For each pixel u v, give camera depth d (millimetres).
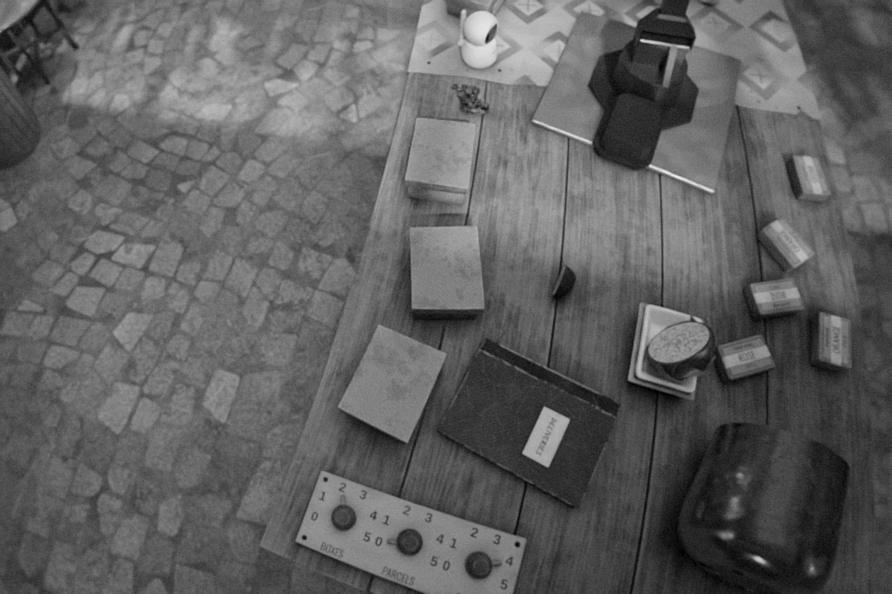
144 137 2351
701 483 448
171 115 2379
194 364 1645
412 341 724
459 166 870
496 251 822
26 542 1420
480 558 536
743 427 444
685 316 605
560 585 505
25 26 3287
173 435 1518
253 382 1546
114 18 3017
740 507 383
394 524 619
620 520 523
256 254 1824
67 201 2270
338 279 1664
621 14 1005
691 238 699
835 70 1358
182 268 1884
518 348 717
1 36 3134
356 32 2318
